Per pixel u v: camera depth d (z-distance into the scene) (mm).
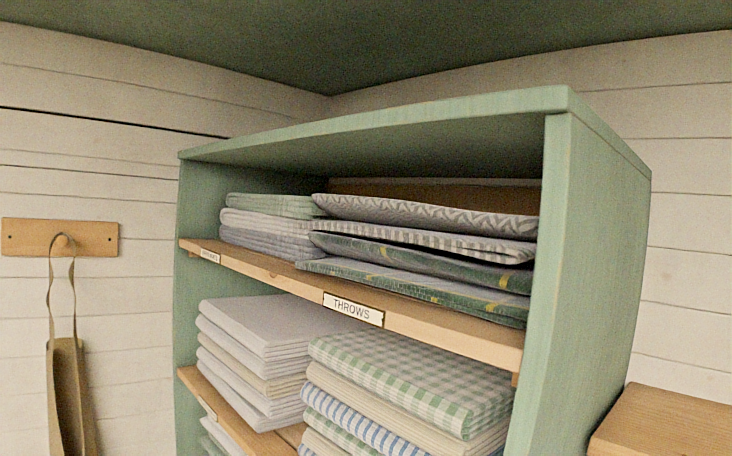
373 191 1055
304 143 569
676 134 546
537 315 290
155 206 919
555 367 297
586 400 395
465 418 396
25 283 726
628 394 524
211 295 989
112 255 838
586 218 315
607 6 513
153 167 908
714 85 495
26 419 720
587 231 320
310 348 609
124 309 880
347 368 539
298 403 721
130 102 855
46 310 758
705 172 511
